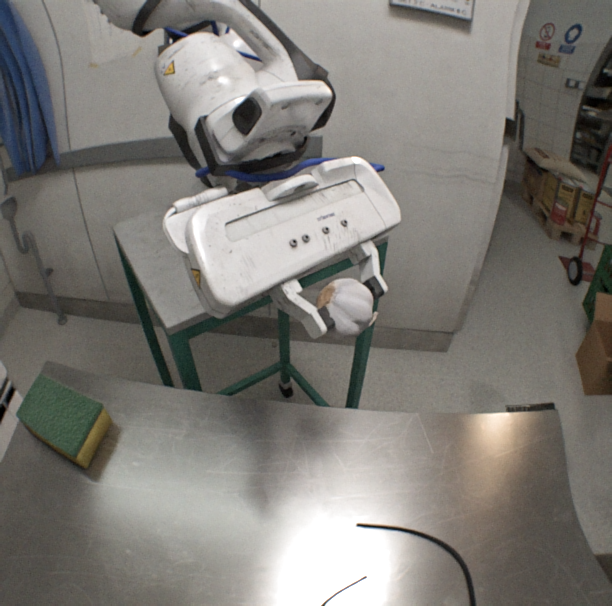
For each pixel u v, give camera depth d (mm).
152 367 1651
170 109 319
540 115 2574
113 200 1417
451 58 927
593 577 263
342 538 339
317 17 908
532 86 2406
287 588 292
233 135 277
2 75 947
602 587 258
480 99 1001
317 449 422
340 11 883
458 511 350
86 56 989
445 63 946
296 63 369
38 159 1174
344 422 449
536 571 269
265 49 363
